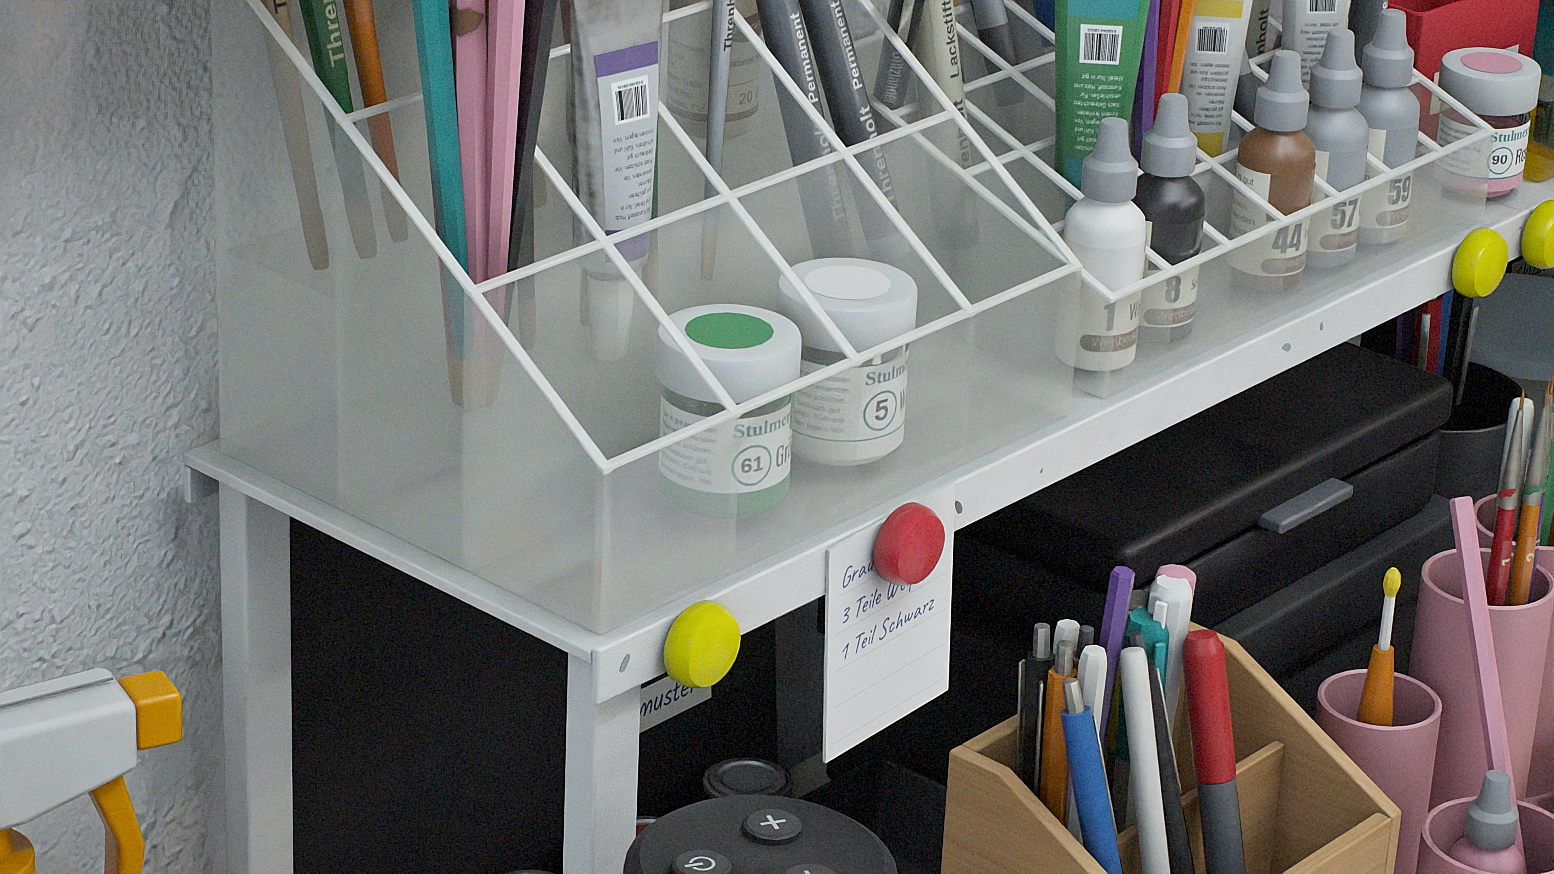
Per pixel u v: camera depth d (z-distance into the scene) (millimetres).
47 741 1033
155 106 1088
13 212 1061
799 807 1039
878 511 1105
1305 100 1229
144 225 1099
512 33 1017
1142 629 1209
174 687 1055
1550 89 1450
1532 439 1574
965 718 1343
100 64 1067
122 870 1068
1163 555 1291
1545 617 1329
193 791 1190
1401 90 1276
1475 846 1269
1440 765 1347
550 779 1291
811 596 1085
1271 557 1346
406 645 1223
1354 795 1256
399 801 1238
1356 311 1266
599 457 1011
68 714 1036
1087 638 1187
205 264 1122
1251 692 1273
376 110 1047
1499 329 1585
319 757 1205
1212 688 1213
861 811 1339
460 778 1257
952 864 1218
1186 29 1221
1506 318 1595
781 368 1063
